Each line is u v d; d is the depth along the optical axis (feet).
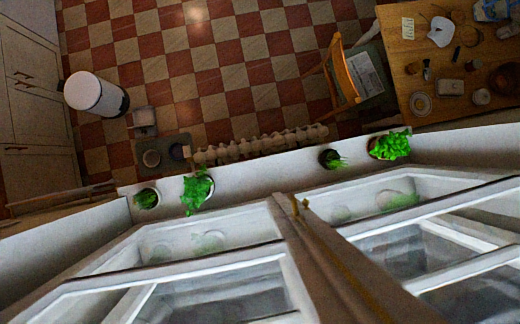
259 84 7.369
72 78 5.755
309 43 7.440
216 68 7.321
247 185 4.087
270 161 4.105
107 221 3.330
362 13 7.521
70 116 7.128
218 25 7.334
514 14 5.145
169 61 7.266
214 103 7.310
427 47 5.058
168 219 3.743
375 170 4.176
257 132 7.354
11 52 5.077
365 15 7.525
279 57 7.400
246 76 7.355
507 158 2.473
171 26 7.276
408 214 1.968
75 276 2.028
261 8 7.391
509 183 2.014
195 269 1.888
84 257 2.692
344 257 1.435
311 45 7.442
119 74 7.201
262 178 4.097
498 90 4.925
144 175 7.199
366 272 1.216
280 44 7.404
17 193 4.655
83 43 7.159
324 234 1.874
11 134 4.742
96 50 7.175
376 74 5.933
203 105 7.297
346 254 1.466
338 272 1.192
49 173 5.656
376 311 0.817
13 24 5.195
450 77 5.071
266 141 4.935
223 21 7.341
